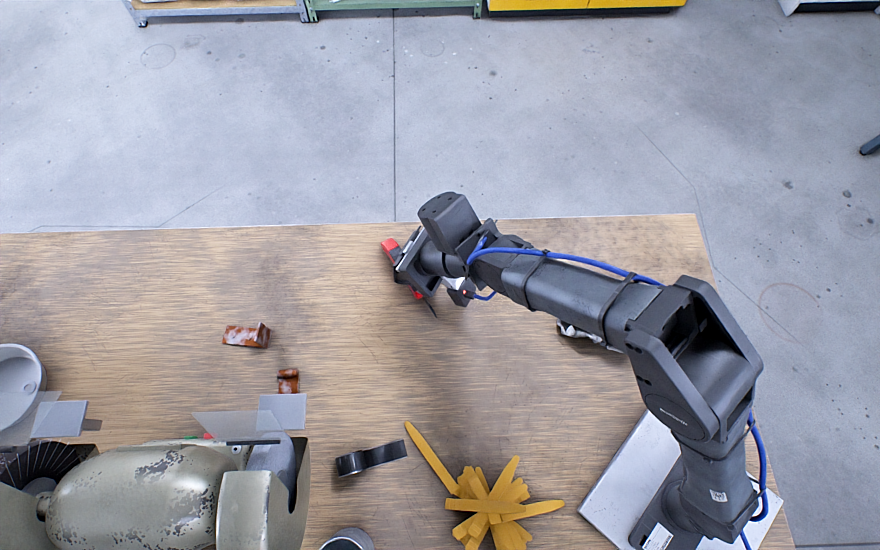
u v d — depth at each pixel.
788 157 1.985
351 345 0.755
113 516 0.485
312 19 2.300
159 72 2.193
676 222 0.842
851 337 1.671
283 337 0.760
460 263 0.612
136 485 0.499
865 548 1.411
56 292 0.793
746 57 2.216
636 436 0.684
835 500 1.463
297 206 1.898
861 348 1.655
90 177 1.959
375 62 2.213
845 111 2.083
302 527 0.584
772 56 2.218
